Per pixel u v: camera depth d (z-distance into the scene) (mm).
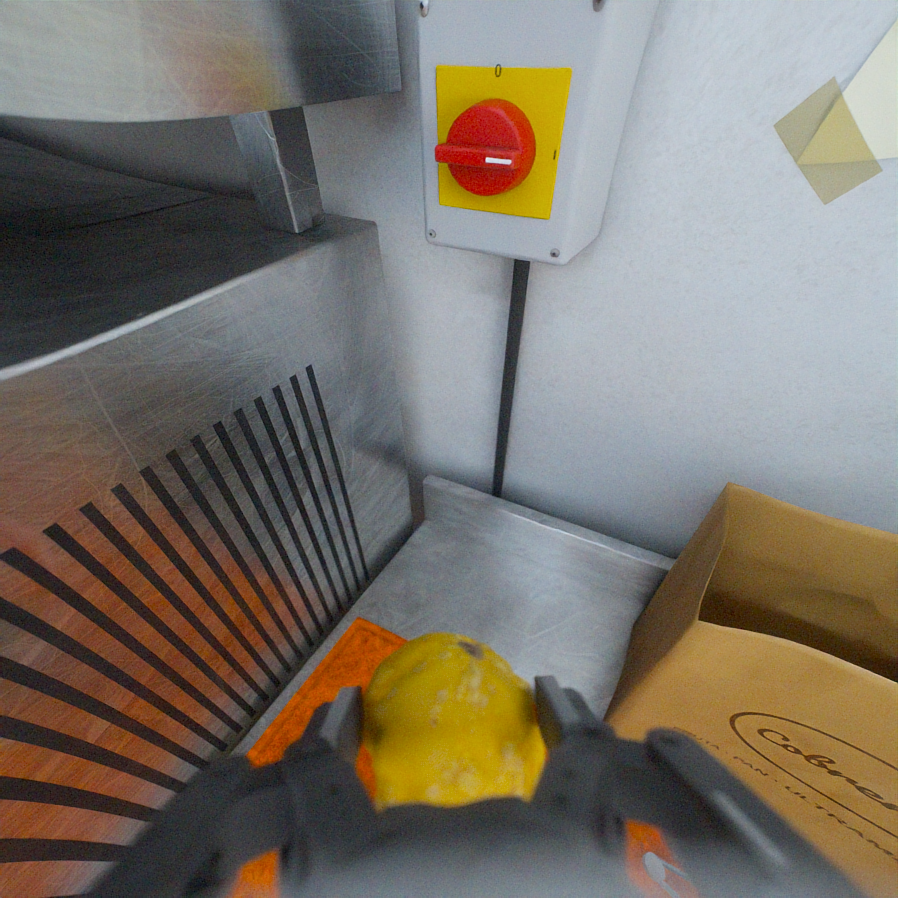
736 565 395
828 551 345
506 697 169
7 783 285
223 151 451
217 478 313
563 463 526
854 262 302
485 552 601
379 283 383
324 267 325
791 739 324
